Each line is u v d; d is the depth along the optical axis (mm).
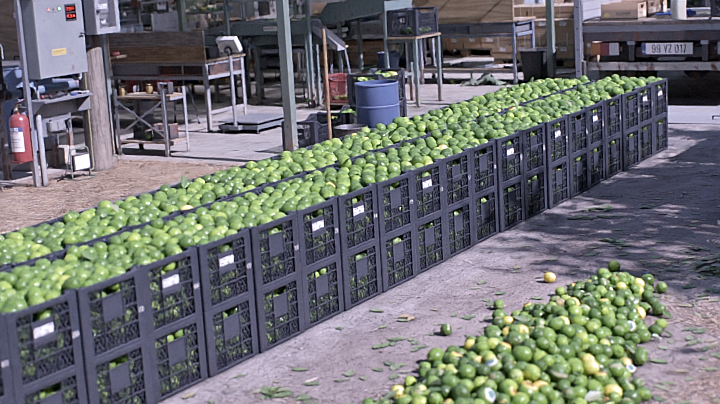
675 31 12935
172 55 13471
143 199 6544
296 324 6156
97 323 4994
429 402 4728
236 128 13142
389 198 6836
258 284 5864
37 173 10681
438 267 7300
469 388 4816
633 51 13219
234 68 13756
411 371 5555
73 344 4884
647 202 8698
